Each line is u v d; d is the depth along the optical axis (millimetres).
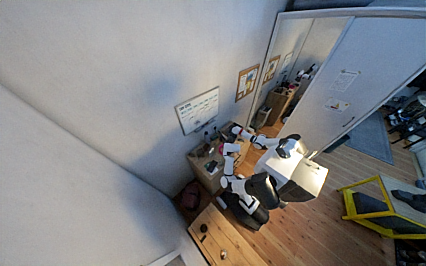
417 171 1704
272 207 469
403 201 957
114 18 409
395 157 1929
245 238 1329
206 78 913
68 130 478
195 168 1352
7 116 266
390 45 779
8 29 272
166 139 946
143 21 472
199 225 1108
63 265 185
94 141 574
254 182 503
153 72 610
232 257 933
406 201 949
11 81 318
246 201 1301
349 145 2193
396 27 718
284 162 570
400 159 1892
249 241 1306
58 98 411
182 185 1666
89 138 551
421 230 1038
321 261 1138
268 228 1380
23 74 328
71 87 422
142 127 733
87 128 525
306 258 1166
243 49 1056
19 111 310
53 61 360
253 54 1222
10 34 278
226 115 1517
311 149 1717
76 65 403
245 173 1927
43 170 269
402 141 2173
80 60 404
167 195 1485
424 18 618
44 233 192
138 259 346
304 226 1364
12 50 293
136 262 331
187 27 611
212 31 731
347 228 1309
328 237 1269
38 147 296
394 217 1284
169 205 1221
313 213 1452
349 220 1362
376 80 924
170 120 872
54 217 224
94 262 233
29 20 289
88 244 248
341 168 1867
